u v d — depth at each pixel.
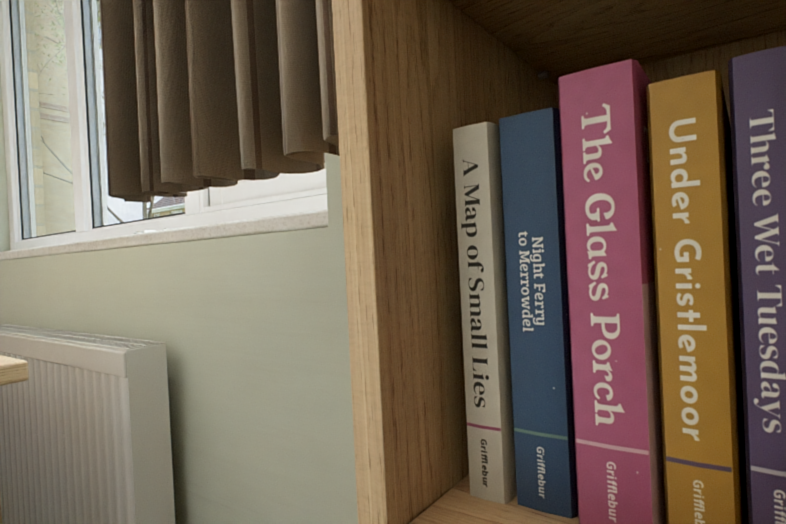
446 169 0.278
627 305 0.208
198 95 0.362
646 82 0.223
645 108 0.219
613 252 0.210
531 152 0.236
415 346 0.246
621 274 0.209
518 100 0.369
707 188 0.193
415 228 0.250
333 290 0.655
